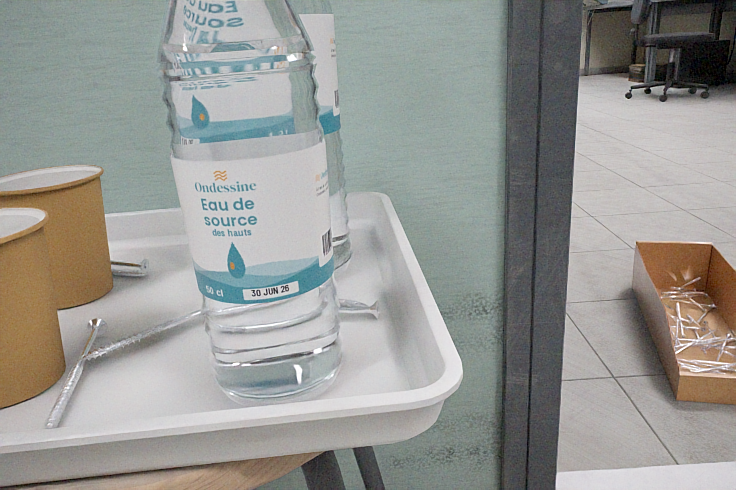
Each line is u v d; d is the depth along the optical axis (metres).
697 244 1.288
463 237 0.565
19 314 0.263
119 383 0.285
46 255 0.279
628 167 2.460
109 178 0.540
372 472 0.549
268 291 0.233
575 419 0.929
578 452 0.857
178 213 0.486
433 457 0.657
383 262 0.408
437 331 0.258
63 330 0.345
